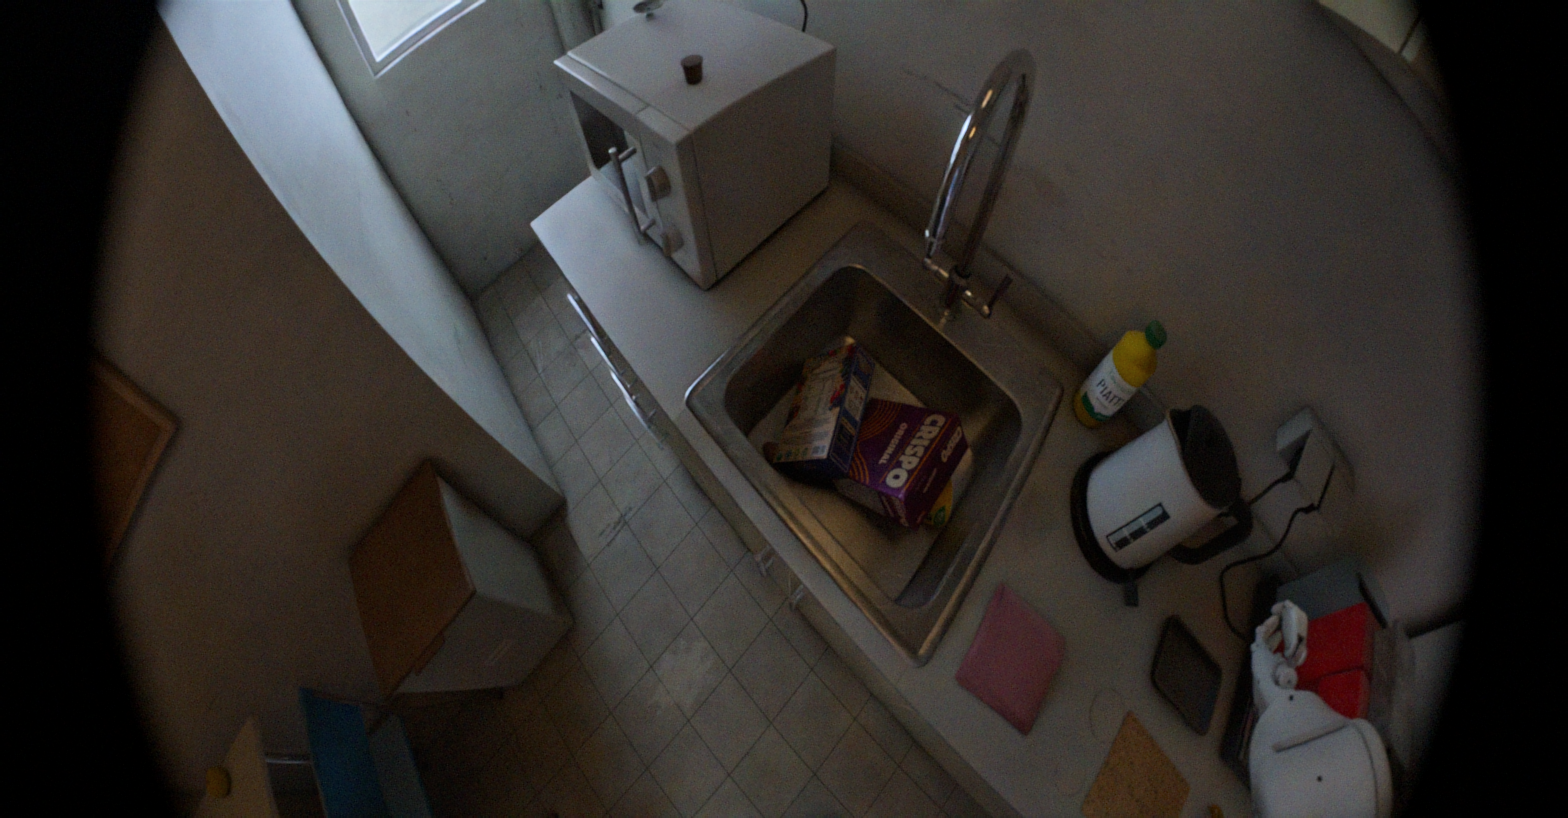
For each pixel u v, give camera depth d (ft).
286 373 1.623
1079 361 2.181
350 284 1.894
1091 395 1.923
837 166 2.861
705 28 2.200
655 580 4.509
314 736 1.406
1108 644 1.557
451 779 3.321
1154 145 1.312
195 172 0.736
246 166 0.999
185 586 1.072
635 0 4.218
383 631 2.278
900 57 2.050
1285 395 1.214
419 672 2.213
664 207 2.124
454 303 4.880
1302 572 1.351
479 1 4.077
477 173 5.344
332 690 2.672
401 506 2.728
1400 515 0.719
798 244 2.597
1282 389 1.220
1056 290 2.123
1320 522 1.184
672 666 4.117
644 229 2.309
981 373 2.216
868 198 2.798
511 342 5.951
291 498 1.880
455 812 3.157
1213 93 0.998
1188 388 1.694
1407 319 0.565
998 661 1.555
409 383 2.532
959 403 2.475
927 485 1.928
